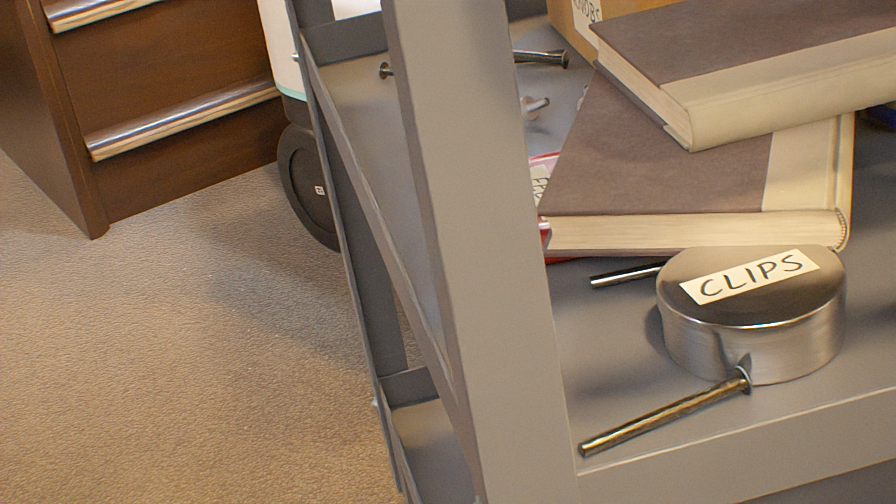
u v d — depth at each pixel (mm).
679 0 827
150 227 2011
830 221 625
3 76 2111
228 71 2048
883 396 533
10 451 1549
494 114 443
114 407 1595
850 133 691
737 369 591
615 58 765
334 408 1519
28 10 1850
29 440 1562
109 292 1851
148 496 1432
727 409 588
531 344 483
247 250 1894
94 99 1957
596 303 681
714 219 639
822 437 535
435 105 437
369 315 1156
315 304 1731
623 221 652
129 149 1986
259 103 2102
